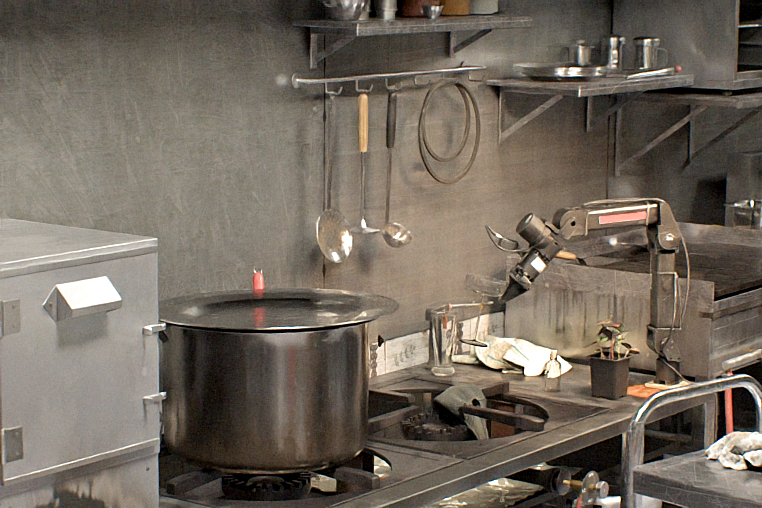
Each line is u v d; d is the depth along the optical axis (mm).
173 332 4014
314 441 3977
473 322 5428
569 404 4744
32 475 3403
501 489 4583
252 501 3912
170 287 4442
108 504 3585
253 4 4570
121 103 4261
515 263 5362
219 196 4542
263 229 4678
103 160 4236
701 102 5731
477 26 4933
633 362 5170
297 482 4123
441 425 4657
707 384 3811
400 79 5046
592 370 4821
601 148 5871
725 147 6495
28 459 3395
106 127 4233
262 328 3820
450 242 5296
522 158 5535
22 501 3415
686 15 5674
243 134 4587
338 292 4277
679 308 4884
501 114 5414
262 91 4625
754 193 6335
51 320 3405
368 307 4109
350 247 4799
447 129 5232
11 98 4011
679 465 3734
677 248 4870
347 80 4775
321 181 4833
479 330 5455
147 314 3591
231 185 4572
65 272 3419
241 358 3924
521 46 5473
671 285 4884
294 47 4701
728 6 5589
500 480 4659
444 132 5223
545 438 4424
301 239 4794
